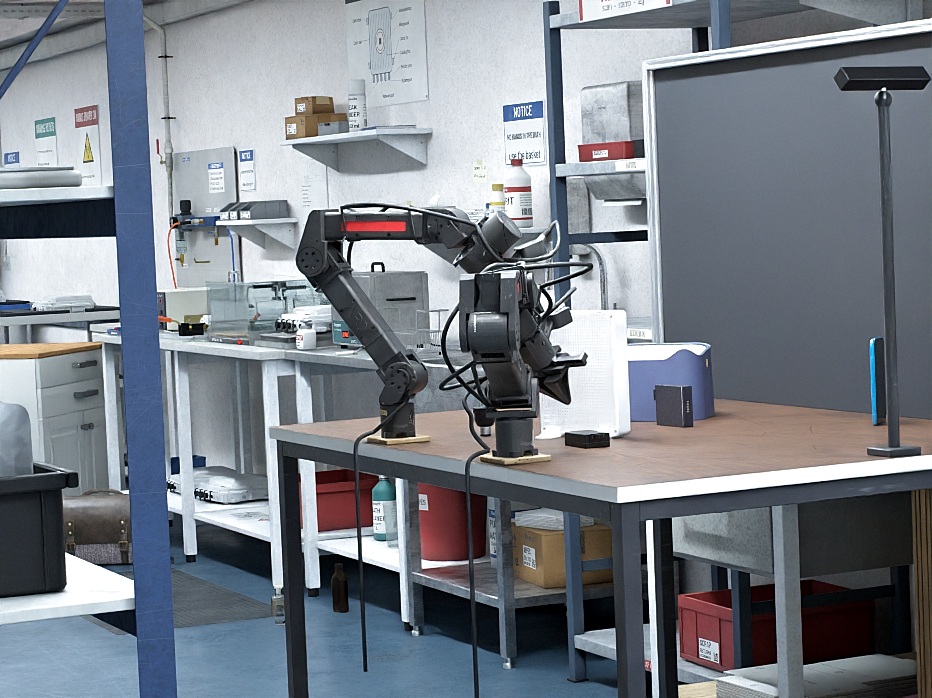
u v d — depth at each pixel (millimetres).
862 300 4303
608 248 7239
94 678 6817
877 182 4239
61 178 2323
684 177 4824
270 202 9595
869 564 5067
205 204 10546
